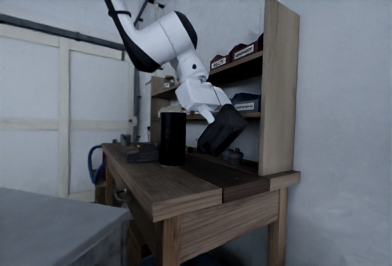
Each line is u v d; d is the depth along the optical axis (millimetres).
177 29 425
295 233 654
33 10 1957
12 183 1876
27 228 283
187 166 667
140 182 471
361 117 501
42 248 239
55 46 2005
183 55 496
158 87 1523
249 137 838
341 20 542
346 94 530
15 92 1861
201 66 497
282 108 605
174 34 428
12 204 362
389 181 455
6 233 269
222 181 499
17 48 1857
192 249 434
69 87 2106
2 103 1813
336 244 548
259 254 786
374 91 479
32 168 1957
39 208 348
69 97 2110
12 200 380
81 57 2158
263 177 549
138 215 554
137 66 456
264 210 581
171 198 375
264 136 559
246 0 860
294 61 633
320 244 585
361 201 500
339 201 543
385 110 462
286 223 683
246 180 514
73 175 2161
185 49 472
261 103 567
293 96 638
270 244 649
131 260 1074
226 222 492
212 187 448
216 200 437
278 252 625
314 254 600
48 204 366
